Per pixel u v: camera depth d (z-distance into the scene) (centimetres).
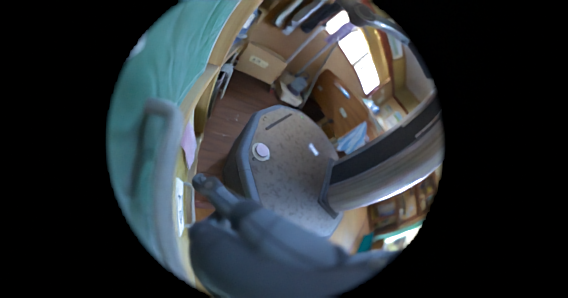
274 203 20.7
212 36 7.4
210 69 15.2
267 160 25.7
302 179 29.4
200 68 10.7
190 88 10.6
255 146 25.4
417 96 70.3
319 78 116.2
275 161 27.0
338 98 91.3
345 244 54.4
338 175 32.8
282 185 24.4
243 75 89.3
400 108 123.5
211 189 6.7
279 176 25.3
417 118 11.6
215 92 30.7
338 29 44.3
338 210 26.7
